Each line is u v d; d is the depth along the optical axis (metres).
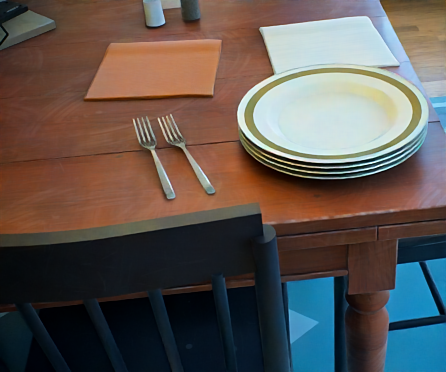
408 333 1.657
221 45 1.269
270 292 0.726
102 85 1.157
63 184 0.943
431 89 2.603
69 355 1.072
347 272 0.985
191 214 0.665
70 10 1.436
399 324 1.412
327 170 0.887
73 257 0.652
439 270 1.823
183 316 1.126
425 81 2.654
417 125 0.932
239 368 1.037
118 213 0.886
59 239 0.644
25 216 0.890
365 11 1.363
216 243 0.673
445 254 1.307
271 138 0.930
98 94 1.133
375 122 0.976
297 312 1.727
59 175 0.960
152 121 1.065
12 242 0.644
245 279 0.974
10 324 1.739
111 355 0.783
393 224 0.883
